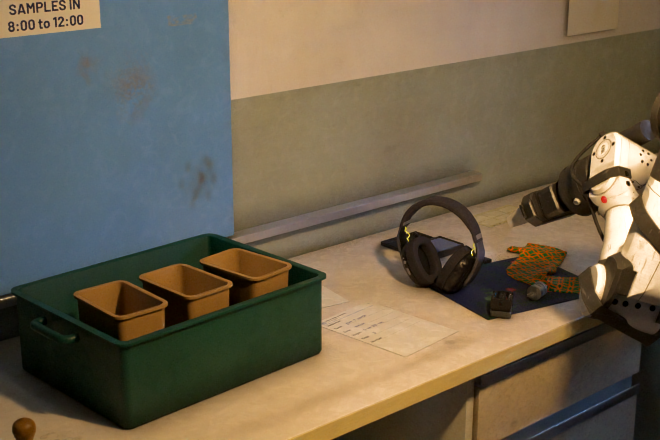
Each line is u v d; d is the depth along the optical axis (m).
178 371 1.721
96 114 1.987
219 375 1.783
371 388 1.817
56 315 1.737
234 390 1.809
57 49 1.909
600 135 1.858
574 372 2.183
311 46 2.322
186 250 2.069
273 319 1.841
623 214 1.718
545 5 2.790
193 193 2.165
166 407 1.720
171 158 2.113
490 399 2.022
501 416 2.056
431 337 2.007
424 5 2.512
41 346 1.809
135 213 2.088
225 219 2.231
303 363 1.905
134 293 1.806
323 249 2.452
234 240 2.071
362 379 1.848
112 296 1.826
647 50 3.126
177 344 1.708
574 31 2.875
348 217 2.504
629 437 2.379
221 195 2.211
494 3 2.664
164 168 2.108
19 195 1.924
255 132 2.276
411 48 2.515
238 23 2.187
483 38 2.666
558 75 2.888
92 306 1.732
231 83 2.209
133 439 1.657
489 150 2.773
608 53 3.009
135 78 2.023
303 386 1.823
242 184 2.284
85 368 1.724
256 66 2.240
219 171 2.195
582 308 1.638
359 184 2.503
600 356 2.232
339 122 2.422
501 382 2.032
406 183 2.603
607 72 3.025
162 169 2.105
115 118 2.014
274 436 1.667
